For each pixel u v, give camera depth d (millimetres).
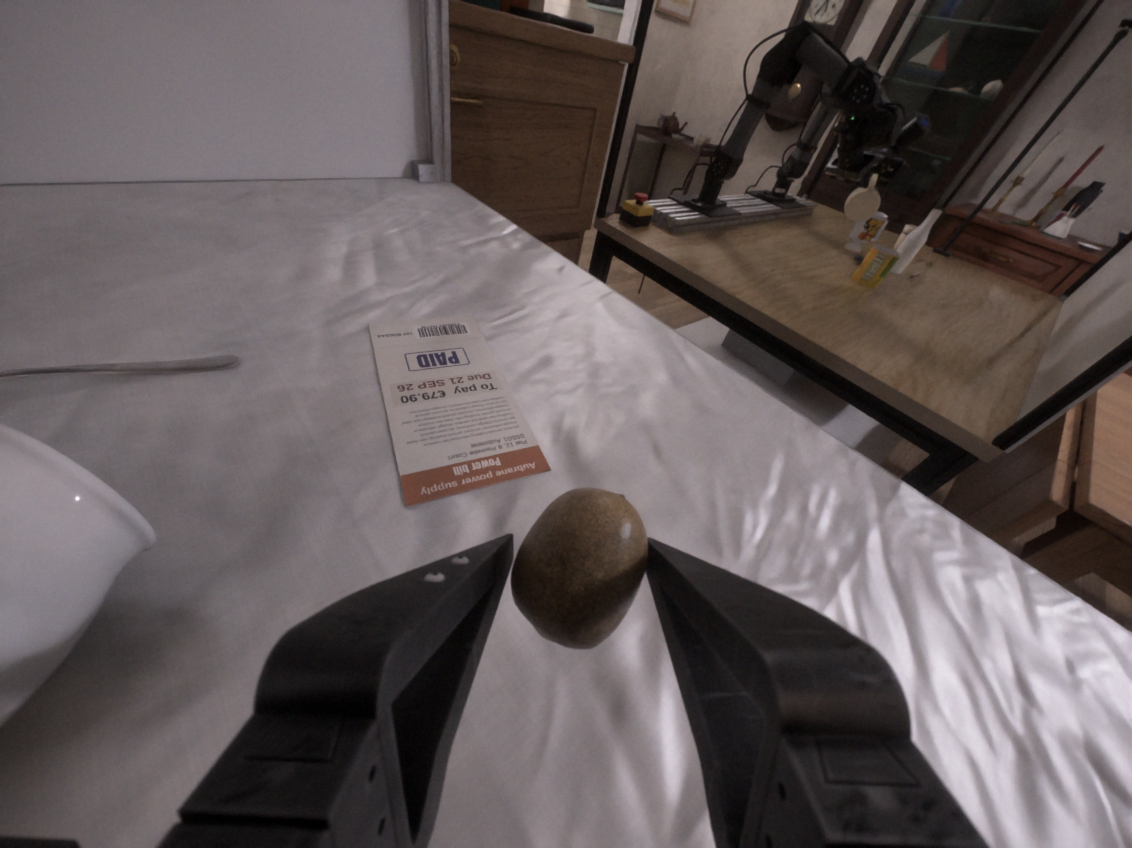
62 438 242
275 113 541
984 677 239
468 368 354
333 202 562
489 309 434
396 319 390
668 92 3127
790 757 56
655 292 2702
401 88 613
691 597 94
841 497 326
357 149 624
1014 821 191
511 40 744
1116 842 192
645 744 186
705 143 2716
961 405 786
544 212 1022
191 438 257
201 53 470
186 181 525
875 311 1067
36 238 379
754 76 2750
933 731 213
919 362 891
